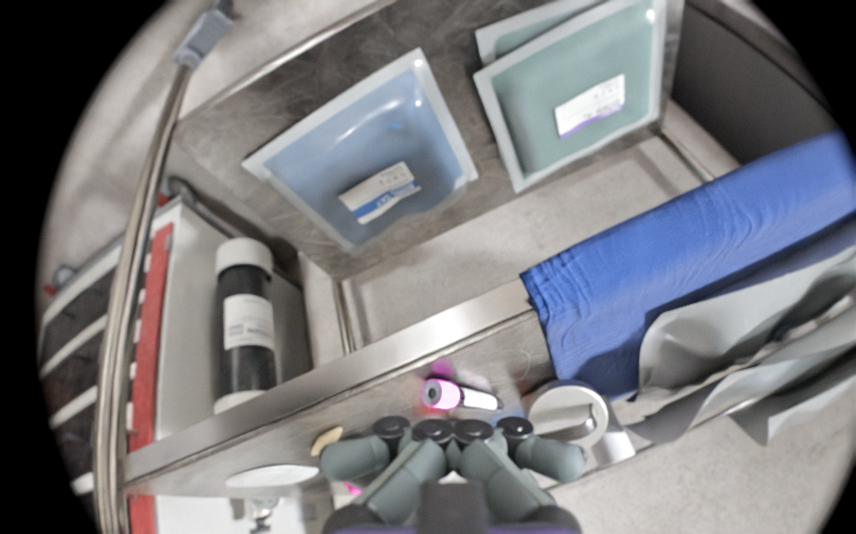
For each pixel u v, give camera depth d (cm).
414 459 12.8
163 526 44.7
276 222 60.2
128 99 65.5
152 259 68.0
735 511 48.8
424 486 8.1
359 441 14.1
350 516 10.3
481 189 69.0
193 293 70.2
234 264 73.9
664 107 64.9
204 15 52.5
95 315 70.1
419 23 42.0
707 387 30.6
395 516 11.0
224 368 62.8
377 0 39.9
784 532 45.2
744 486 49.8
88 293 75.1
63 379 65.6
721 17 62.0
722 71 70.4
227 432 20.8
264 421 20.4
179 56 51.9
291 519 69.6
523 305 18.7
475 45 46.3
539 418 28.2
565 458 13.4
